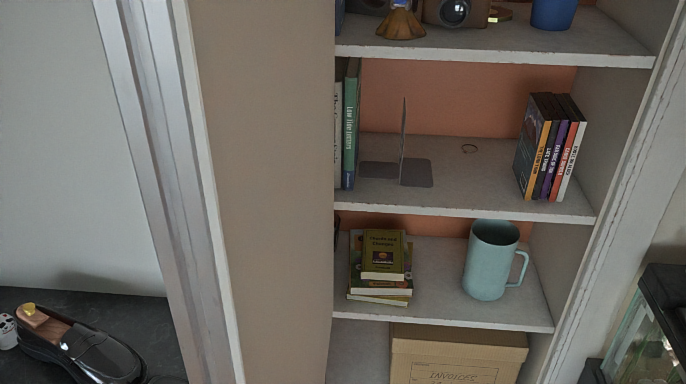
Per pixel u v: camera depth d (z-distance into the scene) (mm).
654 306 992
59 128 927
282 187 400
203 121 209
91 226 1056
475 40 932
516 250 1252
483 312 1300
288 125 412
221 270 257
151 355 1029
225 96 236
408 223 1527
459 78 1260
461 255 1475
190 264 265
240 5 252
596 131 1094
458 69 1248
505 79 1251
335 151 1091
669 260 1108
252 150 294
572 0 942
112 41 193
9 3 803
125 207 1019
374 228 1549
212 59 214
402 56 910
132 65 199
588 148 1130
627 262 1096
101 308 1130
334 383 1542
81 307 1131
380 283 1309
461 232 1529
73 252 1103
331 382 1544
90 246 1088
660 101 888
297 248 504
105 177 981
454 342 1372
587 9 1105
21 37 834
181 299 271
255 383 338
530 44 916
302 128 492
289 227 446
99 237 1071
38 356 1005
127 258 1099
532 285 1379
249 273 304
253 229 308
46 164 975
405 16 923
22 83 881
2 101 905
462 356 1399
